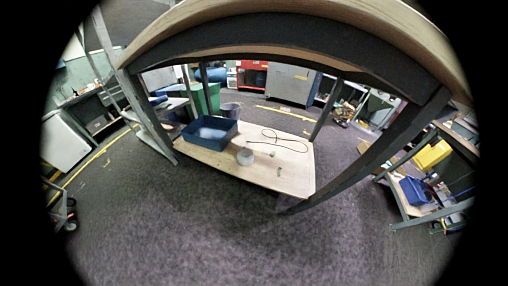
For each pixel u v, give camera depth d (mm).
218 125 761
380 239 390
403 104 1273
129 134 982
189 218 495
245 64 1940
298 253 416
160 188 583
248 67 1981
